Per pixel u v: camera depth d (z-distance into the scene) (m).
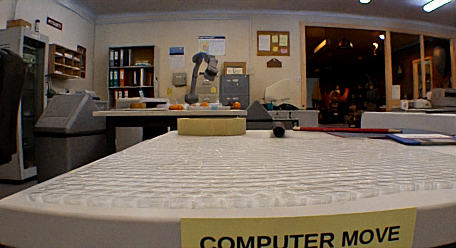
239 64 5.796
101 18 6.085
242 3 5.730
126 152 0.289
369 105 6.596
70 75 4.563
